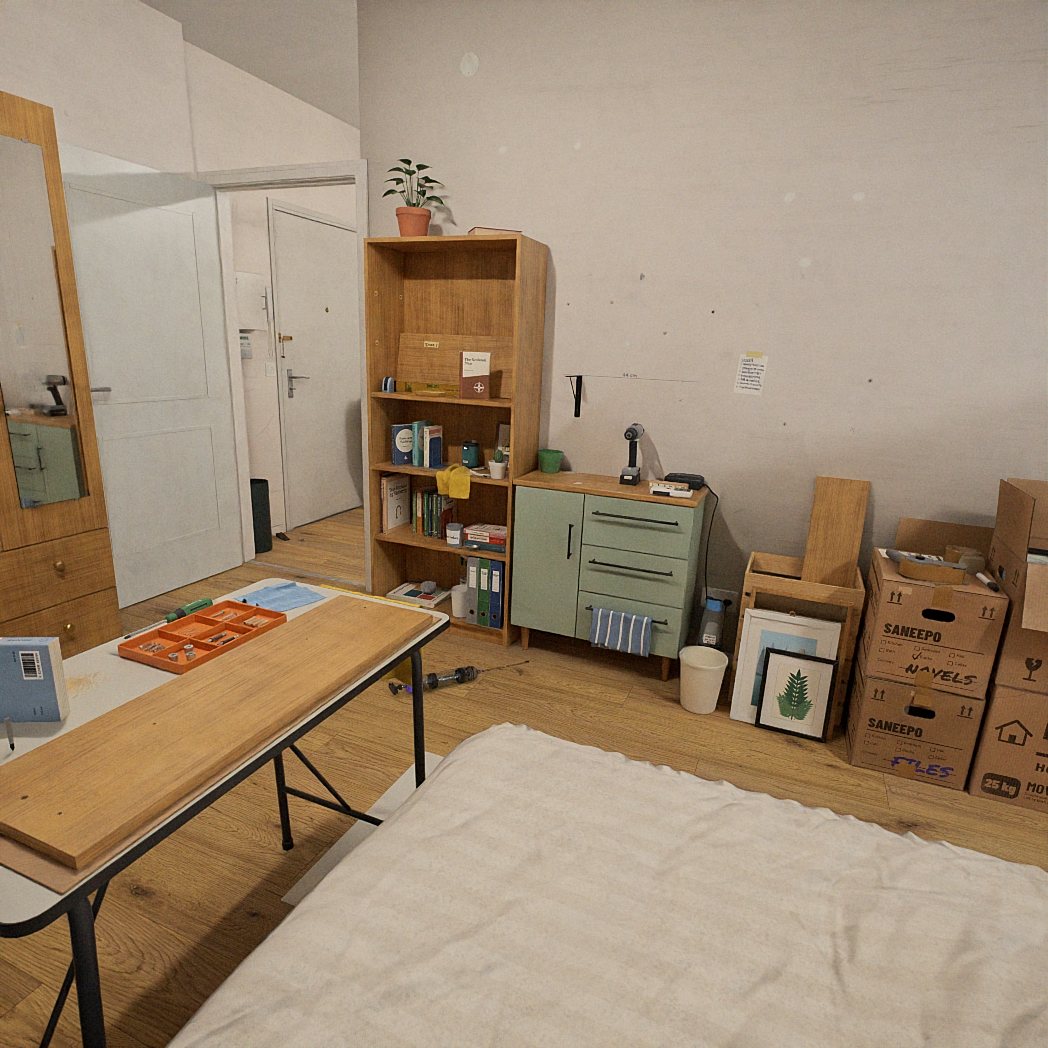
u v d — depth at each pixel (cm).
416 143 286.6
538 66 259.9
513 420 266.6
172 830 79.2
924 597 199.5
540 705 248.3
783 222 239.6
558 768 118.2
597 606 269.0
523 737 127.5
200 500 350.4
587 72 253.5
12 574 225.8
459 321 296.0
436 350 298.3
